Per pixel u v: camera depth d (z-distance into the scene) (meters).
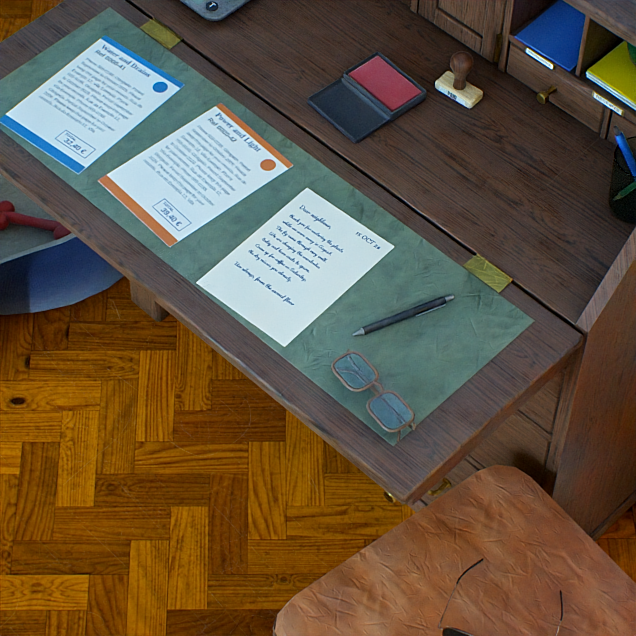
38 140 2.516
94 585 2.969
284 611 2.438
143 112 2.548
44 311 3.296
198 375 3.216
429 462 2.215
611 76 2.476
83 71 2.594
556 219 2.441
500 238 2.421
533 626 2.417
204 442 3.134
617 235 2.426
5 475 3.091
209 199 2.456
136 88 2.575
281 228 2.427
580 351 2.363
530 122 2.545
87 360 3.233
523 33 2.534
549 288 2.372
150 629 2.923
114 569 2.987
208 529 3.033
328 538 3.025
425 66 2.607
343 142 2.519
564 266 2.394
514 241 2.418
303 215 2.440
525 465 2.630
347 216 2.440
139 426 3.152
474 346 2.316
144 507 3.057
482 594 2.444
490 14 2.547
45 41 2.631
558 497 2.651
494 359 2.306
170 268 2.388
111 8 2.671
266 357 2.305
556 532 2.502
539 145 2.519
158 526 3.035
